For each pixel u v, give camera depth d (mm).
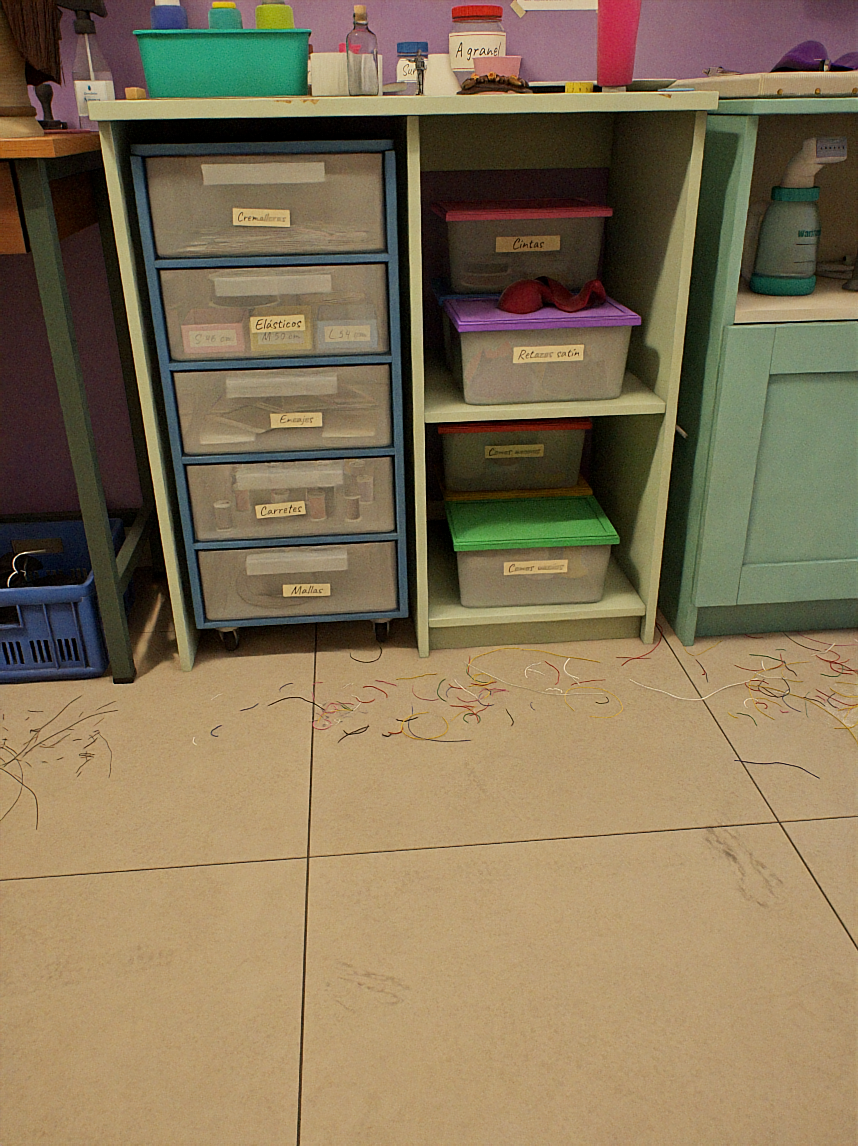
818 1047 926
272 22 1300
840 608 1642
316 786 1295
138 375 1345
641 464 1579
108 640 1497
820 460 1470
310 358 1369
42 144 1158
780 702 1459
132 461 1845
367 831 1213
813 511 1509
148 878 1144
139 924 1080
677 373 1414
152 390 1373
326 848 1186
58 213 1367
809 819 1222
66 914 1095
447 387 1537
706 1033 942
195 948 1047
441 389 1527
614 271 1676
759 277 1473
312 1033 949
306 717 1442
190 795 1282
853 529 1529
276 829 1219
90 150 1331
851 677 1519
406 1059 921
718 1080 896
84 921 1085
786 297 1453
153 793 1287
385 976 1010
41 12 1184
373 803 1261
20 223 1222
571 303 1457
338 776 1314
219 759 1352
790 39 1622
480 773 1315
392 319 1354
